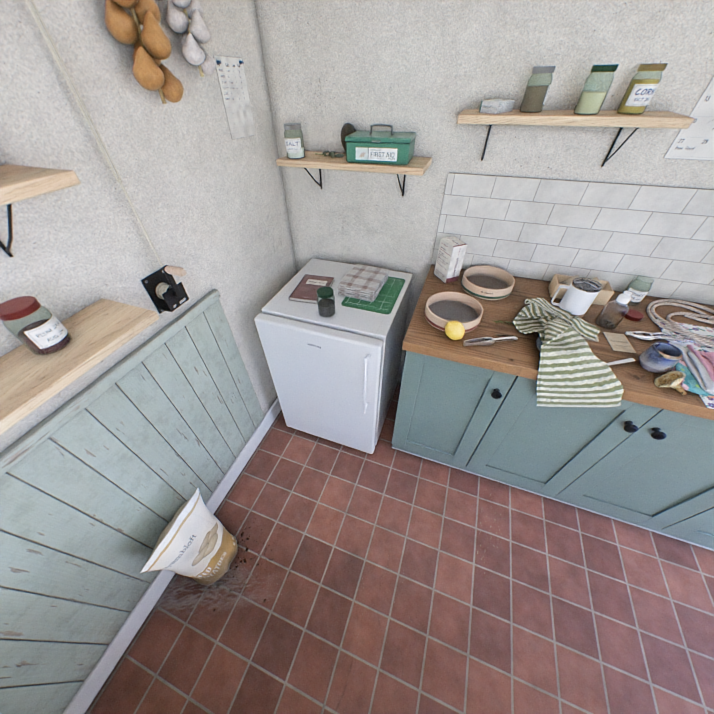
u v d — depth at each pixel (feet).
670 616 3.814
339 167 3.578
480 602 3.953
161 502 3.722
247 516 4.781
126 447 3.083
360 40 3.220
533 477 4.365
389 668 3.536
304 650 3.661
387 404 5.691
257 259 4.425
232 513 4.818
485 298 3.860
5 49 1.750
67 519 2.691
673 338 3.156
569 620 3.807
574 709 3.282
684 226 3.282
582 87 2.651
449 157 3.631
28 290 2.095
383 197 4.207
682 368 2.830
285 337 3.992
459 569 4.218
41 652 2.752
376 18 3.069
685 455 3.171
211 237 3.516
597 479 3.869
